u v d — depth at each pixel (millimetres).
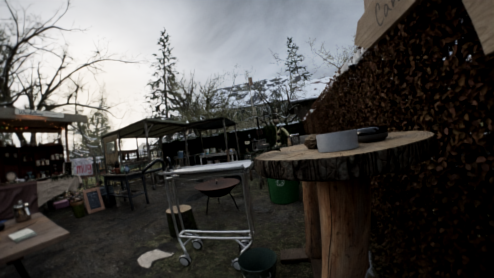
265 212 2374
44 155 2467
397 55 650
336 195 486
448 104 425
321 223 554
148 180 6368
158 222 2280
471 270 238
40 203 1816
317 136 419
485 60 226
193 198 3497
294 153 493
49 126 2837
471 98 333
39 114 1808
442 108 492
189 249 1553
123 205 3124
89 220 2169
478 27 117
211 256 1418
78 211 2215
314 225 1143
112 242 1577
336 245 476
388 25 345
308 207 1180
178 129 7824
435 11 341
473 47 264
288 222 1944
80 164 4264
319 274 932
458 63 362
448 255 380
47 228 483
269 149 563
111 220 2270
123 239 1687
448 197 432
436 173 531
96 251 1319
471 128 337
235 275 1124
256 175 5213
